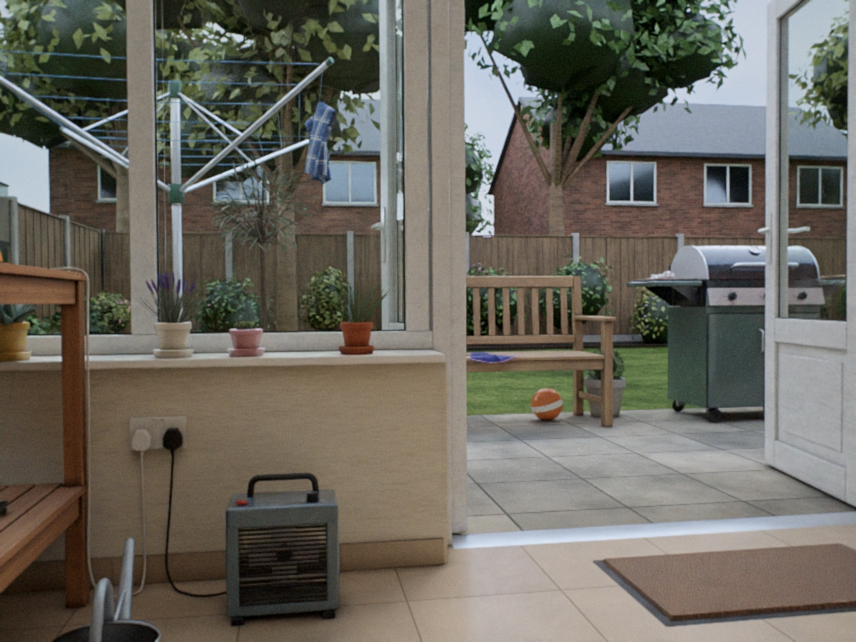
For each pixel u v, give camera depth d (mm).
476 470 3336
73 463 1851
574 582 2007
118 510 2011
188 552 2040
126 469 2012
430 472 2146
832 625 1733
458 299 2384
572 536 2381
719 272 4554
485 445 3910
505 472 3294
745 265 4521
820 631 1702
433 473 2148
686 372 4777
